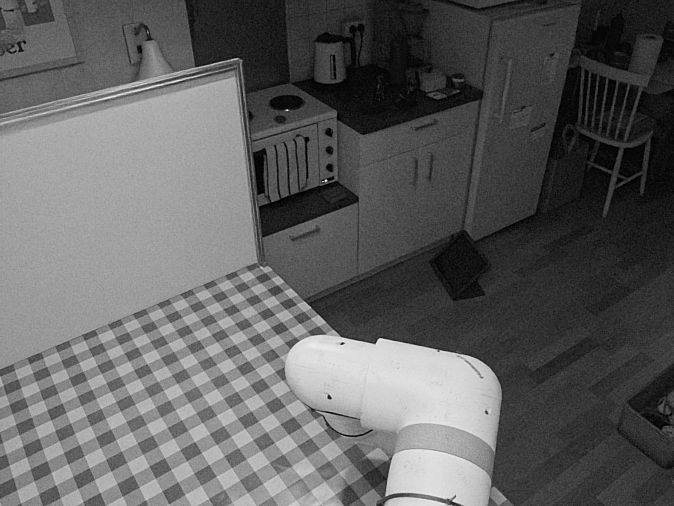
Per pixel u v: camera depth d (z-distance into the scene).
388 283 2.976
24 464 1.314
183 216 1.655
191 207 1.656
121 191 1.504
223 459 1.322
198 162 1.597
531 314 2.776
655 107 3.707
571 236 3.285
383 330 2.705
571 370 2.491
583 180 3.788
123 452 1.338
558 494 2.033
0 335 1.499
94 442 1.361
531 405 2.347
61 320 1.585
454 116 2.674
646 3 3.858
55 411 1.434
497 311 2.797
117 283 1.634
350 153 2.523
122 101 1.390
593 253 3.155
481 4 2.559
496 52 2.534
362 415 0.758
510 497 2.028
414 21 2.681
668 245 3.205
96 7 1.704
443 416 0.702
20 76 1.683
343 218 2.604
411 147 2.618
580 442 2.203
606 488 2.047
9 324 1.499
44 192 1.386
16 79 1.681
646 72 3.231
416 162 2.643
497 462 2.141
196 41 2.410
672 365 2.281
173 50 1.898
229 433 1.378
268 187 2.378
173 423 1.403
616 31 3.530
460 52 2.709
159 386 1.495
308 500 1.239
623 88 3.847
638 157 3.804
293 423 1.399
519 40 2.573
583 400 2.362
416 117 2.510
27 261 1.445
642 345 2.601
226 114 1.575
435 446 0.678
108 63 1.804
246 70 2.605
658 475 2.083
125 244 1.588
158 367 1.548
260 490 1.259
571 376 2.465
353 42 2.674
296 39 2.663
